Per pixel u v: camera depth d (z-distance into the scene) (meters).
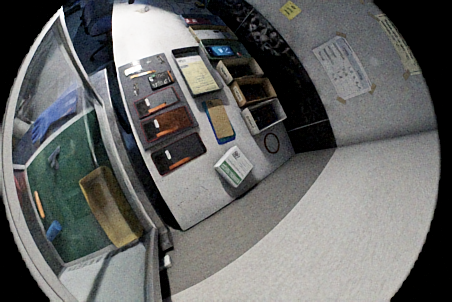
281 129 0.590
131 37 0.341
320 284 0.084
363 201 0.147
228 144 0.473
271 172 0.541
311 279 0.100
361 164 0.231
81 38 0.646
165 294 0.154
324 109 0.399
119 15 0.291
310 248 0.149
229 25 0.507
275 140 0.566
